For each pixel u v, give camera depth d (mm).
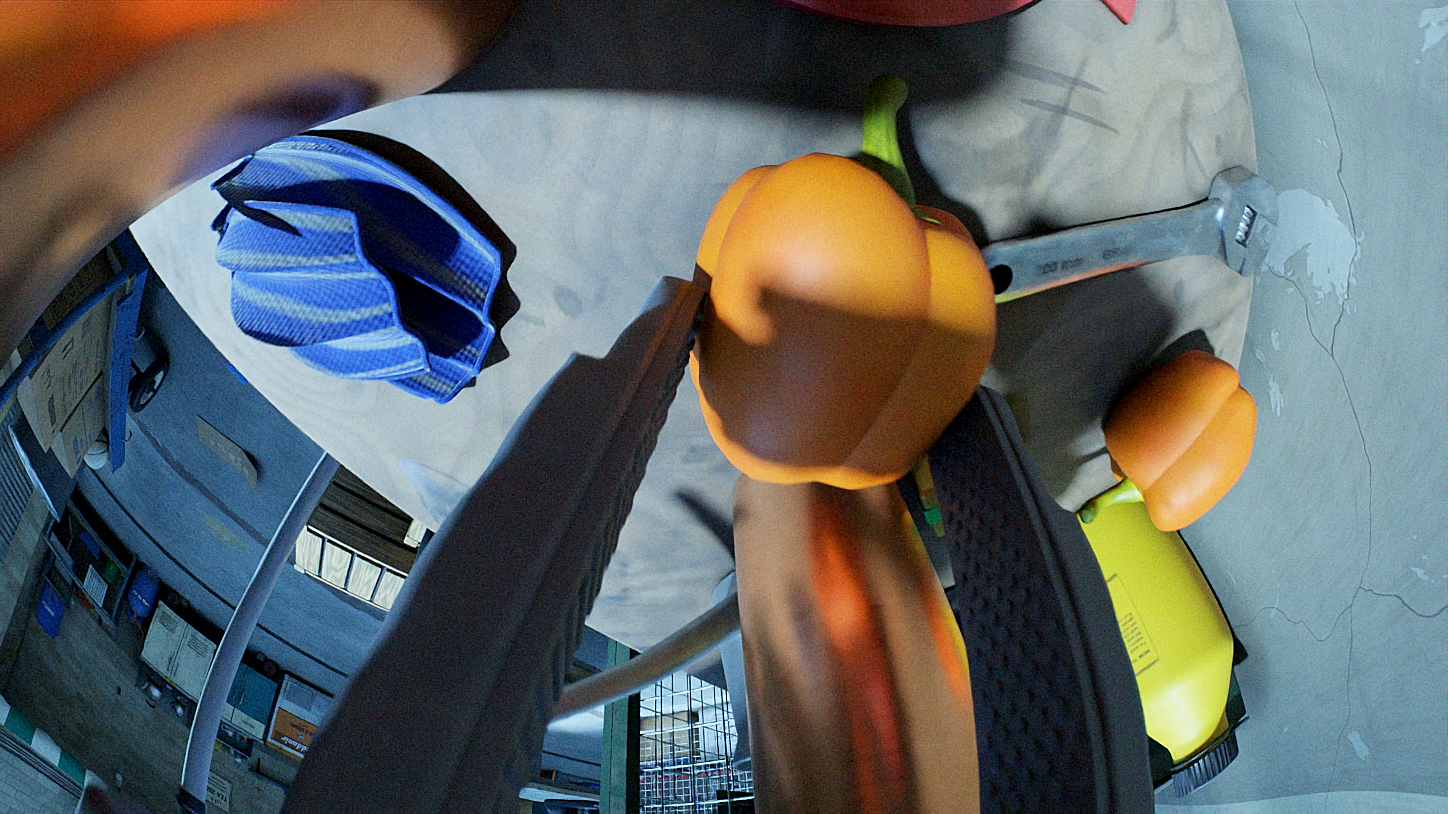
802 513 159
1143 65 95
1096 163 121
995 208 133
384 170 108
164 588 2267
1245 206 107
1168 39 85
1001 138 119
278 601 1967
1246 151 103
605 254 140
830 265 72
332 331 110
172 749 1391
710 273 106
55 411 283
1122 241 129
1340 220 59
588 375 70
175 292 124
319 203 108
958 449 101
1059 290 152
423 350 132
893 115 95
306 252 100
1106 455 218
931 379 88
